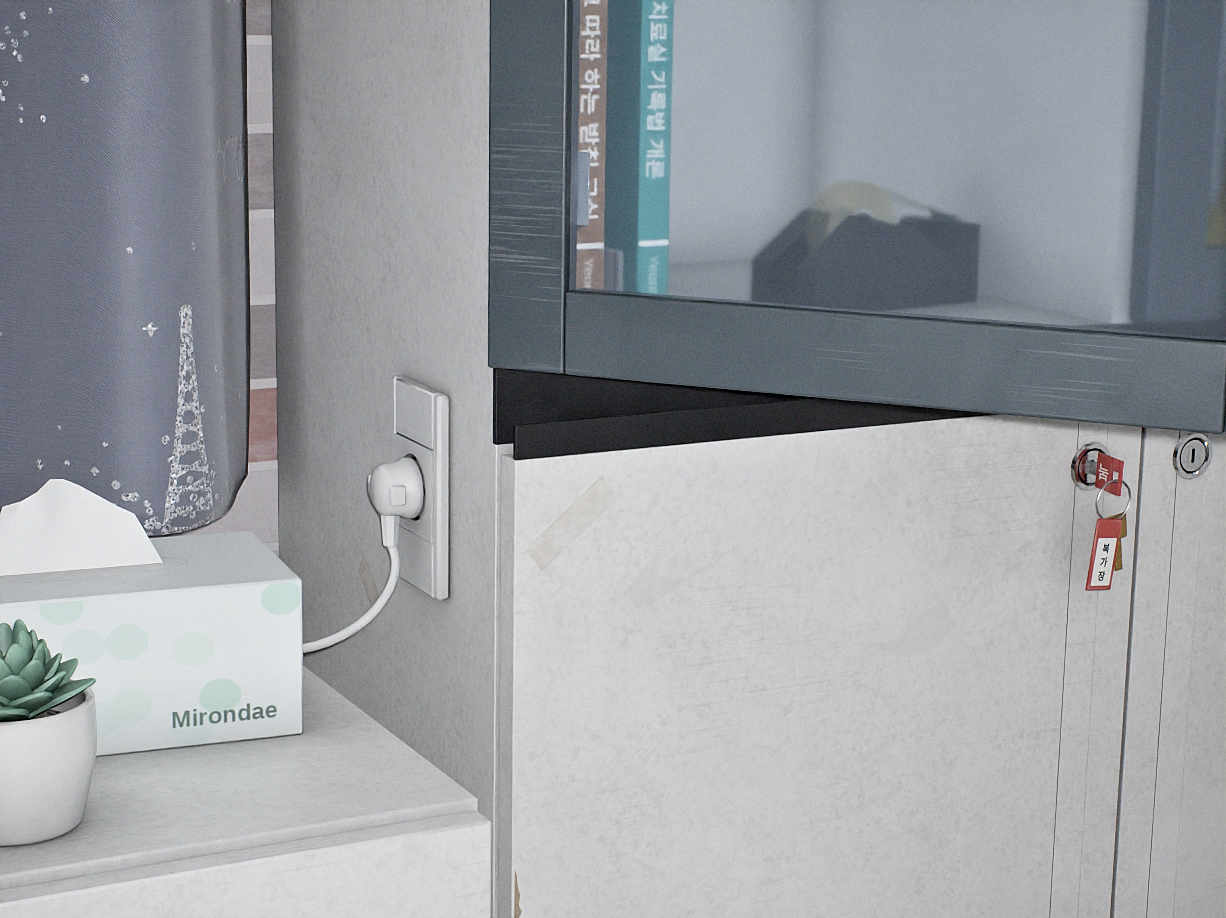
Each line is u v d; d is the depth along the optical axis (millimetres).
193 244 1521
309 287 1615
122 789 1265
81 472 1537
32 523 1329
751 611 1453
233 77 1615
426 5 1406
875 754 1518
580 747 1416
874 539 1484
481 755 1430
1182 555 1604
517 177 1318
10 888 1153
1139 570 1590
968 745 1552
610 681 1416
